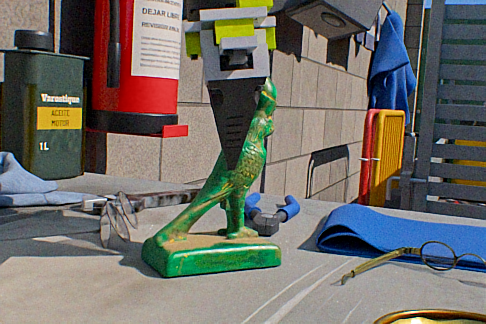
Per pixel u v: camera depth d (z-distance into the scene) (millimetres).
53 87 748
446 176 1875
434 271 448
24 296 340
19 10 882
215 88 366
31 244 452
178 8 988
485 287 415
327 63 2763
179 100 1394
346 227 507
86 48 1042
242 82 366
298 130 2399
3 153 658
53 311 320
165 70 974
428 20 5623
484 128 1826
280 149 2191
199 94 1493
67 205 612
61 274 384
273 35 409
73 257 425
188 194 664
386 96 3965
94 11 1054
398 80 4003
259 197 692
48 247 447
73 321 308
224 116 380
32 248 441
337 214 569
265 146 2023
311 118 2579
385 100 3981
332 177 3112
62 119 766
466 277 437
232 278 399
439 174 1882
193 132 1481
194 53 406
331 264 450
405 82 4019
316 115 2658
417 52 5522
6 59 732
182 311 332
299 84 2349
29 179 624
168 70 979
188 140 1459
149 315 323
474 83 5636
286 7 419
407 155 2057
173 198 647
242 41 321
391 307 361
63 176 779
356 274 427
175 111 1016
